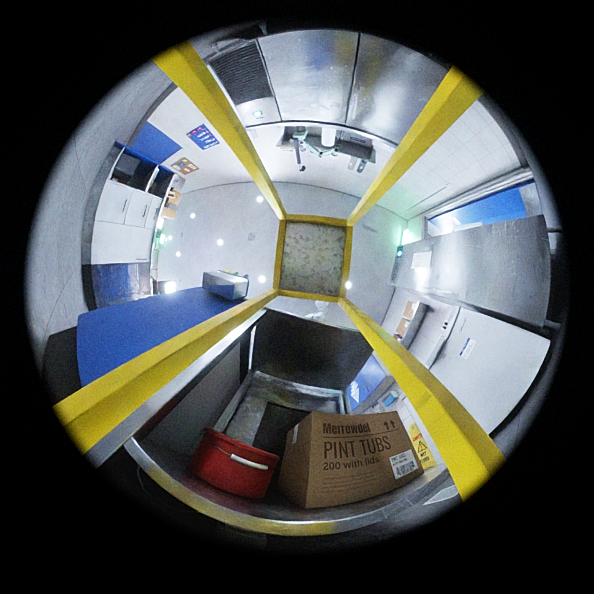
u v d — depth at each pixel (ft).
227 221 7.654
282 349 2.144
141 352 0.346
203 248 8.263
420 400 0.179
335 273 1.895
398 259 4.533
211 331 0.522
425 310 3.841
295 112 0.983
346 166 3.982
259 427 1.104
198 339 0.425
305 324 2.004
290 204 6.958
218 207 7.561
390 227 6.285
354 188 5.520
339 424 0.606
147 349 0.405
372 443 0.356
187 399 0.559
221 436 0.321
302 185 6.615
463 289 1.254
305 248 1.895
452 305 2.285
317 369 2.131
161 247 9.210
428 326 3.435
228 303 1.765
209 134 1.948
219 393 1.161
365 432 0.486
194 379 0.496
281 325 2.063
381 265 6.814
